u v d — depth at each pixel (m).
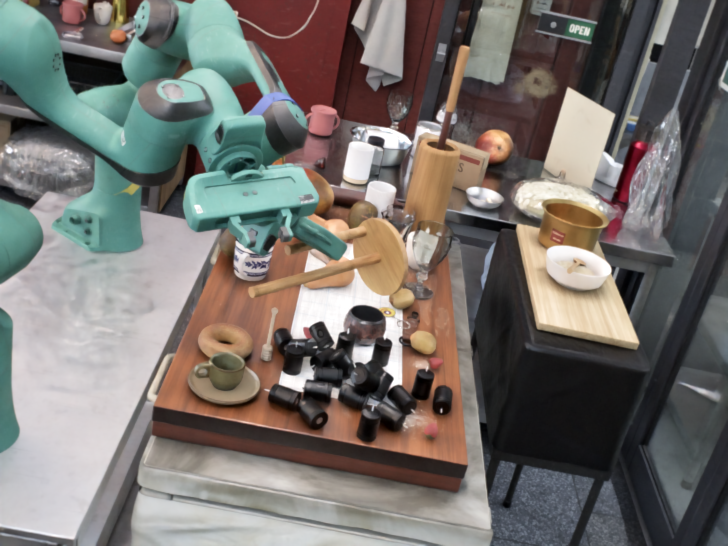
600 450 1.981
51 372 1.729
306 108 4.183
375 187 2.419
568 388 1.919
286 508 1.544
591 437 1.969
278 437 1.575
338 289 2.060
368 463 1.597
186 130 1.366
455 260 2.503
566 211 2.391
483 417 3.004
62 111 1.385
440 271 2.257
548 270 2.137
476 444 1.763
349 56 4.204
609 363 1.894
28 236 1.430
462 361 2.030
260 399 1.632
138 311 1.983
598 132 2.936
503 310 2.173
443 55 4.019
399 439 1.610
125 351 1.840
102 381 1.736
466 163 2.794
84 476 1.500
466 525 1.554
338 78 4.250
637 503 2.964
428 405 1.723
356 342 1.852
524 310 2.029
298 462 1.602
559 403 1.937
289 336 1.771
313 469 1.598
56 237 2.205
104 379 1.743
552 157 3.154
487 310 2.382
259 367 1.722
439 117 3.016
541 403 1.937
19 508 1.409
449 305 2.104
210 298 1.913
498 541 2.674
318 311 1.952
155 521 1.562
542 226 2.321
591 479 3.035
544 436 1.976
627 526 2.855
